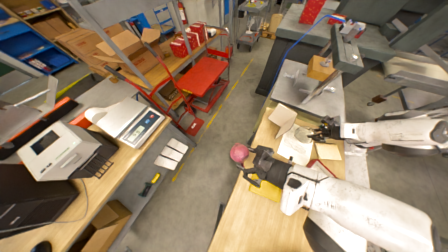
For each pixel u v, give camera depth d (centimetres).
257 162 21.7
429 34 71.7
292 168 23.5
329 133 45.3
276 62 137.2
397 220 11.6
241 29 346.6
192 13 256.1
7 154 77.8
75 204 50.1
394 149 32.2
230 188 126.5
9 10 167.0
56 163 41.2
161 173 112.2
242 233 43.8
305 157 58.8
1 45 187.7
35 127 85.5
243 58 258.5
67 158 43.8
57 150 43.8
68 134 47.6
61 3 212.5
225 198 121.6
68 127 50.4
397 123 27.4
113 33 189.6
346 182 16.8
